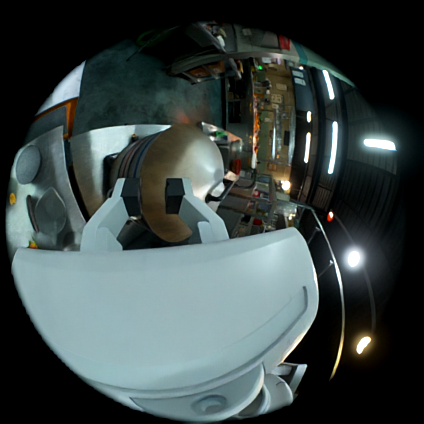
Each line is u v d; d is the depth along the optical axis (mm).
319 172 1927
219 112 2130
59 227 165
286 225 891
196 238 54
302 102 1110
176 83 845
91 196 369
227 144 1100
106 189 437
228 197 1245
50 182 104
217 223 55
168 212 69
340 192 1544
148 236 733
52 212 133
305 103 1077
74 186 518
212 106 1802
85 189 329
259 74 2011
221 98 1942
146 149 244
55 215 146
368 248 436
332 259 962
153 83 614
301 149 3638
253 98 1549
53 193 125
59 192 147
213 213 58
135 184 53
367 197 584
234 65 491
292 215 745
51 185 111
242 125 2178
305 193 4220
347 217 1243
